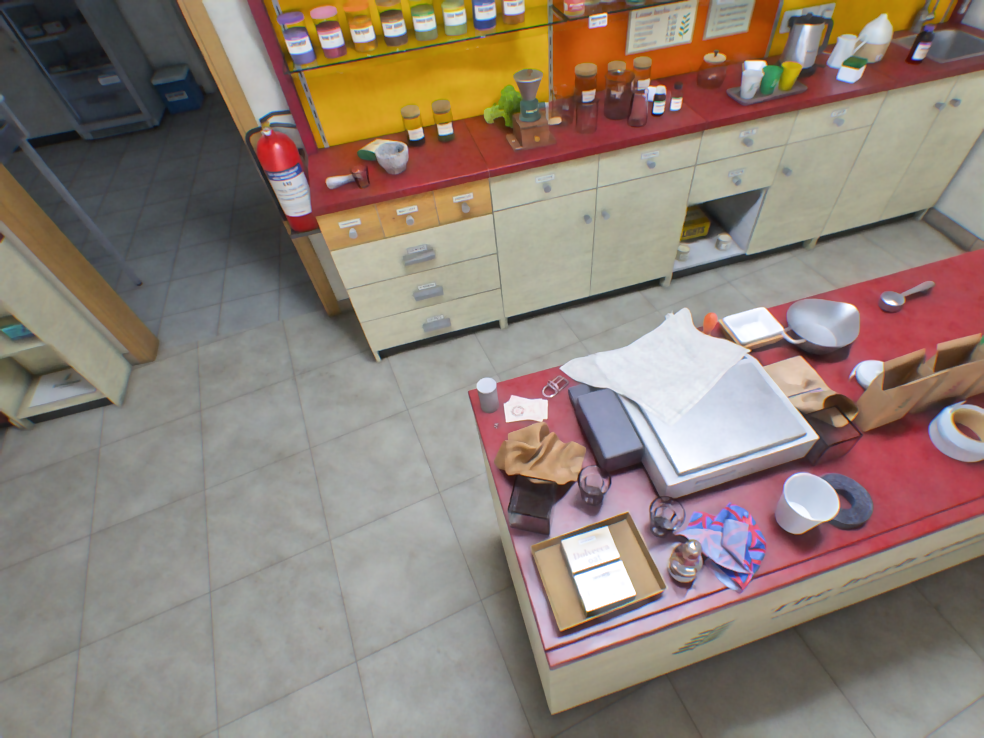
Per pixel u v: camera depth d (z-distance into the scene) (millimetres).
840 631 1620
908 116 2276
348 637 1723
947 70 2125
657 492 1007
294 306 2829
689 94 2152
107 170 4052
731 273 2731
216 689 1652
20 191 2006
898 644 1584
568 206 2122
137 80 4296
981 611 1622
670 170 2132
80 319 2327
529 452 1037
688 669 1588
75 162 4189
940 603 1647
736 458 952
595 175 2048
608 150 1958
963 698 1482
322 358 2561
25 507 2139
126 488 2163
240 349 2646
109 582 1906
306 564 1895
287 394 2428
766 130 2118
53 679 1705
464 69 2020
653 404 1025
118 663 1723
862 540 918
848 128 2231
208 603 1830
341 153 2048
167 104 4592
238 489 2120
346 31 1818
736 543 897
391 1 1657
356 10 1647
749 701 1522
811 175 2376
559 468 1043
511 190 1992
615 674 1176
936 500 952
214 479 2159
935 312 1249
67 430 2389
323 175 1946
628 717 1521
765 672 1566
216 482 2149
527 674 1614
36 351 2412
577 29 2026
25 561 1984
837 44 2175
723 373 1057
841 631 1620
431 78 2011
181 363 2613
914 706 1480
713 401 1020
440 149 2007
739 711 1508
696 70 2291
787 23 2244
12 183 1975
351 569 1871
